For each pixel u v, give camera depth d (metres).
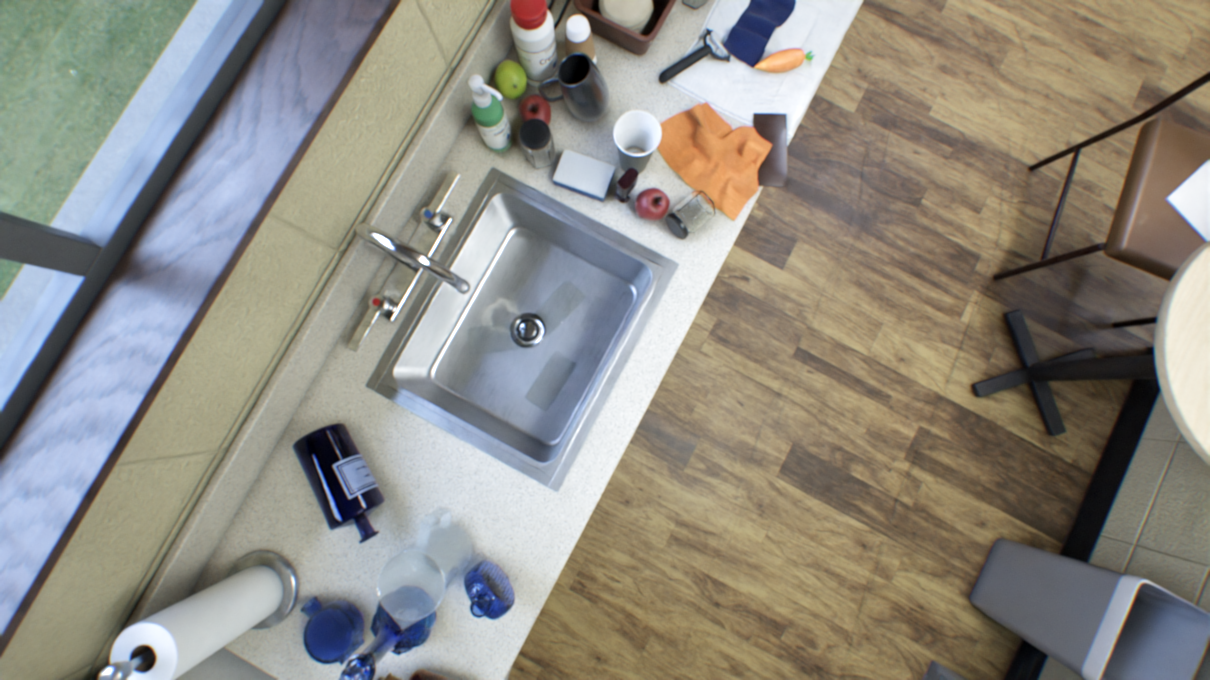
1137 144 1.485
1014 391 1.830
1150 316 1.858
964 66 1.952
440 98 0.866
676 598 1.759
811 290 1.865
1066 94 1.942
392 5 0.638
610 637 1.747
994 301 1.862
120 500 0.654
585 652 1.742
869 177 1.907
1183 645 1.308
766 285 1.867
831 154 1.916
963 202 1.899
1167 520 1.519
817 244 1.882
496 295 1.095
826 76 1.946
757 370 1.836
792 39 0.983
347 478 0.818
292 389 0.867
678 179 0.956
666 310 0.932
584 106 0.890
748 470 1.802
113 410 0.582
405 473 0.903
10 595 0.562
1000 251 1.881
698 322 1.853
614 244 0.942
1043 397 1.798
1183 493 1.514
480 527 0.894
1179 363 1.099
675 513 1.787
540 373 1.078
